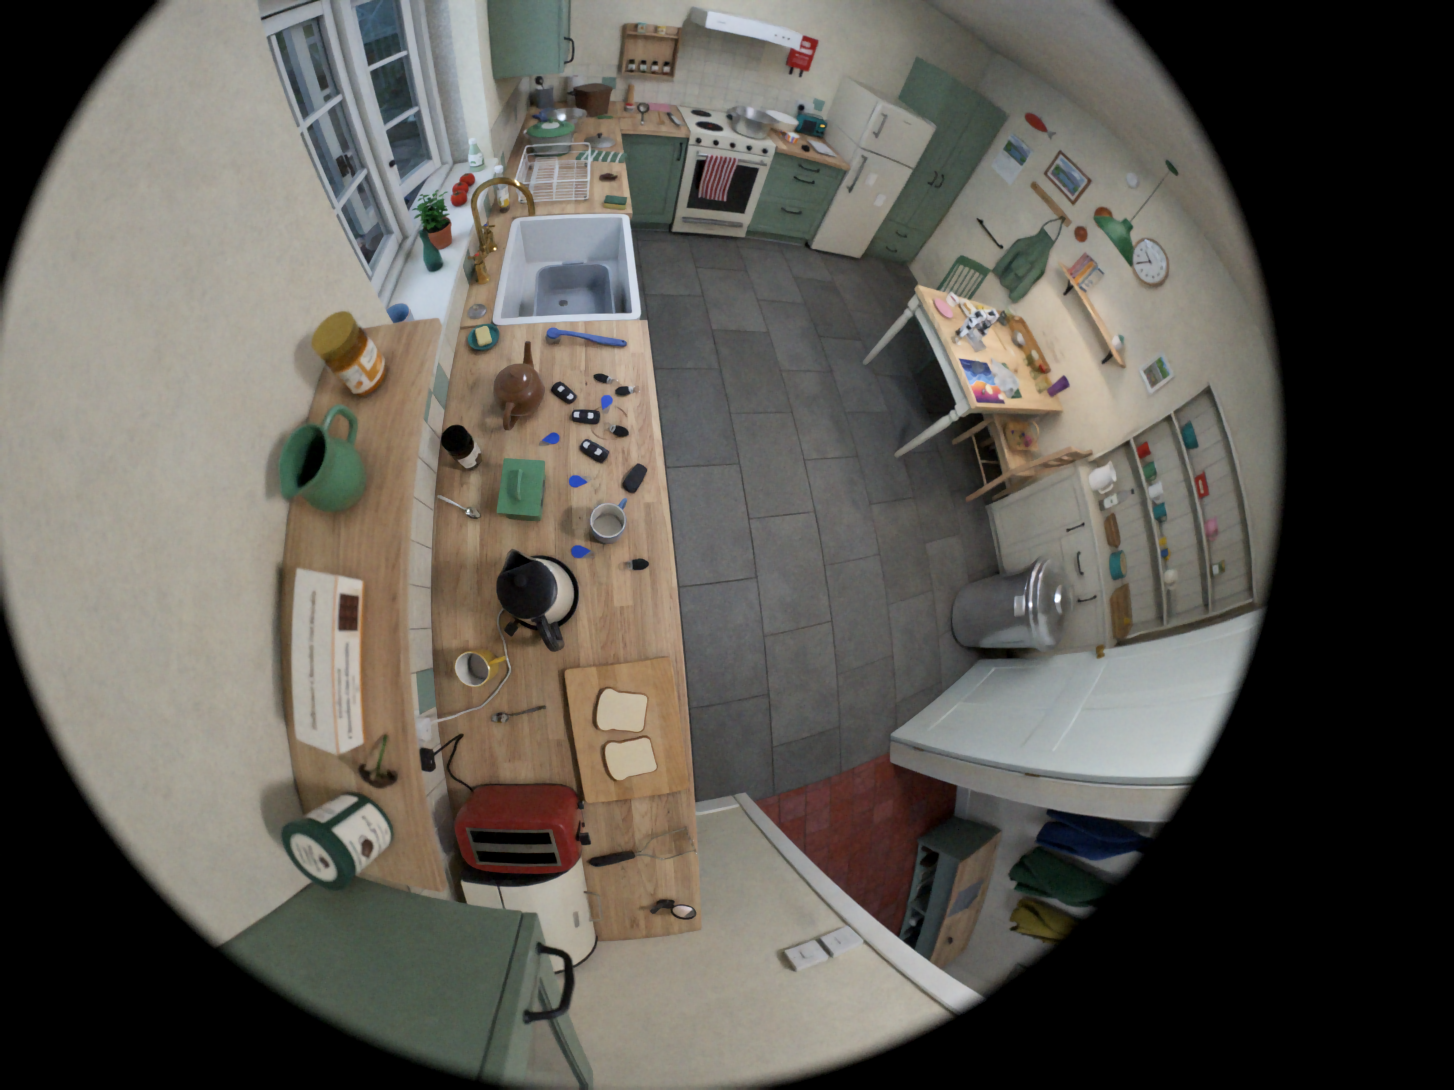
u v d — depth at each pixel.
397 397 0.471
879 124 1.702
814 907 0.491
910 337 2.646
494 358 1.138
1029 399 1.552
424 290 1.023
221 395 0.272
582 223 1.482
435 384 0.980
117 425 0.126
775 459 2.095
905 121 1.622
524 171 1.600
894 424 2.276
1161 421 0.776
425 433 0.911
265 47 0.147
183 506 0.209
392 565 0.387
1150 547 0.814
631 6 1.423
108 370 0.110
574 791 0.684
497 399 0.985
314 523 0.391
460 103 1.091
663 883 0.582
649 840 0.629
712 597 1.781
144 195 0.098
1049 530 1.488
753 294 2.594
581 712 0.765
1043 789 0.474
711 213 2.567
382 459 0.435
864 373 2.417
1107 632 0.881
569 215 1.455
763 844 0.913
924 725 1.372
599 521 0.968
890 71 1.620
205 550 0.233
